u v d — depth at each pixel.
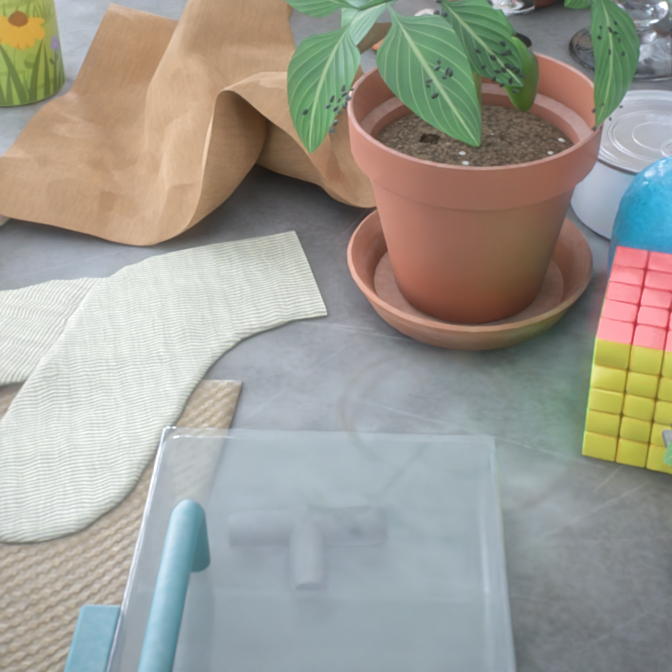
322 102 0.427
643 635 0.409
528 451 0.483
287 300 0.566
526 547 0.443
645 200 0.518
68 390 0.516
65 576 0.438
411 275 0.539
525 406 0.505
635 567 0.433
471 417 0.501
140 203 0.644
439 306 0.541
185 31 0.670
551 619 0.416
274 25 0.696
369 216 0.591
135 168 0.674
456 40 0.418
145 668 0.323
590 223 0.606
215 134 0.589
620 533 0.447
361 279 0.549
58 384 0.518
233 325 0.552
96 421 0.501
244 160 0.605
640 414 0.458
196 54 0.663
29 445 0.491
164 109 0.659
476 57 0.451
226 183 0.603
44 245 0.617
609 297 0.465
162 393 0.513
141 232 0.621
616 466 0.475
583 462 0.477
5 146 0.704
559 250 0.581
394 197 0.509
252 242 0.607
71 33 0.830
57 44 0.749
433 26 0.425
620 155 0.588
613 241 0.541
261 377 0.526
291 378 0.525
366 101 0.547
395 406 0.508
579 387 0.513
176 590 0.344
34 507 0.463
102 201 0.632
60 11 0.862
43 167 0.642
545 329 0.539
